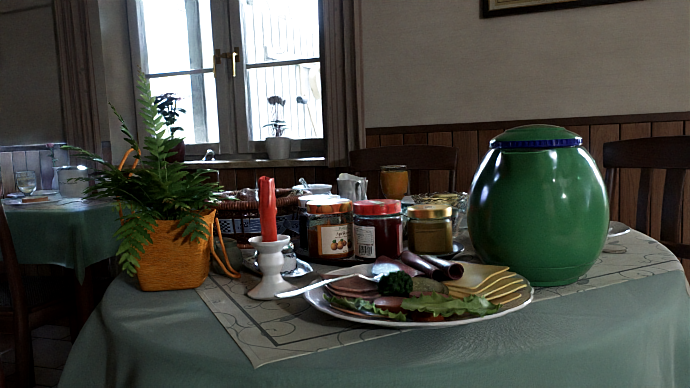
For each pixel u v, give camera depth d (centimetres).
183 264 70.2
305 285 71.0
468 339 50.3
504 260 64.5
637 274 69.3
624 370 49.9
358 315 52.9
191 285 71.2
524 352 47.0
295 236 101.5
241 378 46.6
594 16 189.3
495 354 46.6
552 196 60.8
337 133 216.6
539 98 198.3
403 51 213.2
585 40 191.1
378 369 44.9
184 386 48.2
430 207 83.2
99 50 263.0
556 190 60.8
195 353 49.9
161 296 69.3
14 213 178.9
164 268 70.2
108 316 62.7
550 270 62.7
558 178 61.1
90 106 258.9
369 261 76.7
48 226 174.2
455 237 89.8
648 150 152.0
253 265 83.1
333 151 217.7
